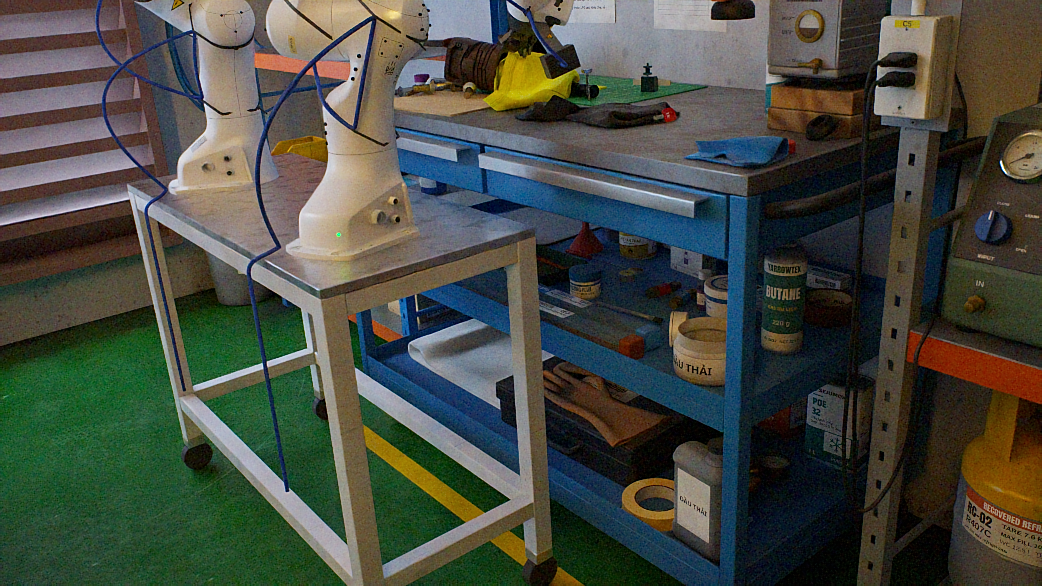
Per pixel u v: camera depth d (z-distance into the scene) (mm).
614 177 1343
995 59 1457
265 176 1829
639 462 1645
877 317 1598
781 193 1255
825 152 1247
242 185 1783
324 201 1346
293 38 1312
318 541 1510
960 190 1561
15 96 2698
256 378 2175
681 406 1364
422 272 1306
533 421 1529
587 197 1411
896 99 1092
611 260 1976
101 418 2428
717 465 1395
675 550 1470
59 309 3052
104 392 2581
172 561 1815
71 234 2917
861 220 1096
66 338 2991
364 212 1345
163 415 2423
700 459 1420
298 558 1801
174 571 1784
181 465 2170
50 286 3016
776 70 1352
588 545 1786
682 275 1860
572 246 2048
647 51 2050
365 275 1247
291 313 3087
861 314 1615
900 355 1232
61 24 2754
